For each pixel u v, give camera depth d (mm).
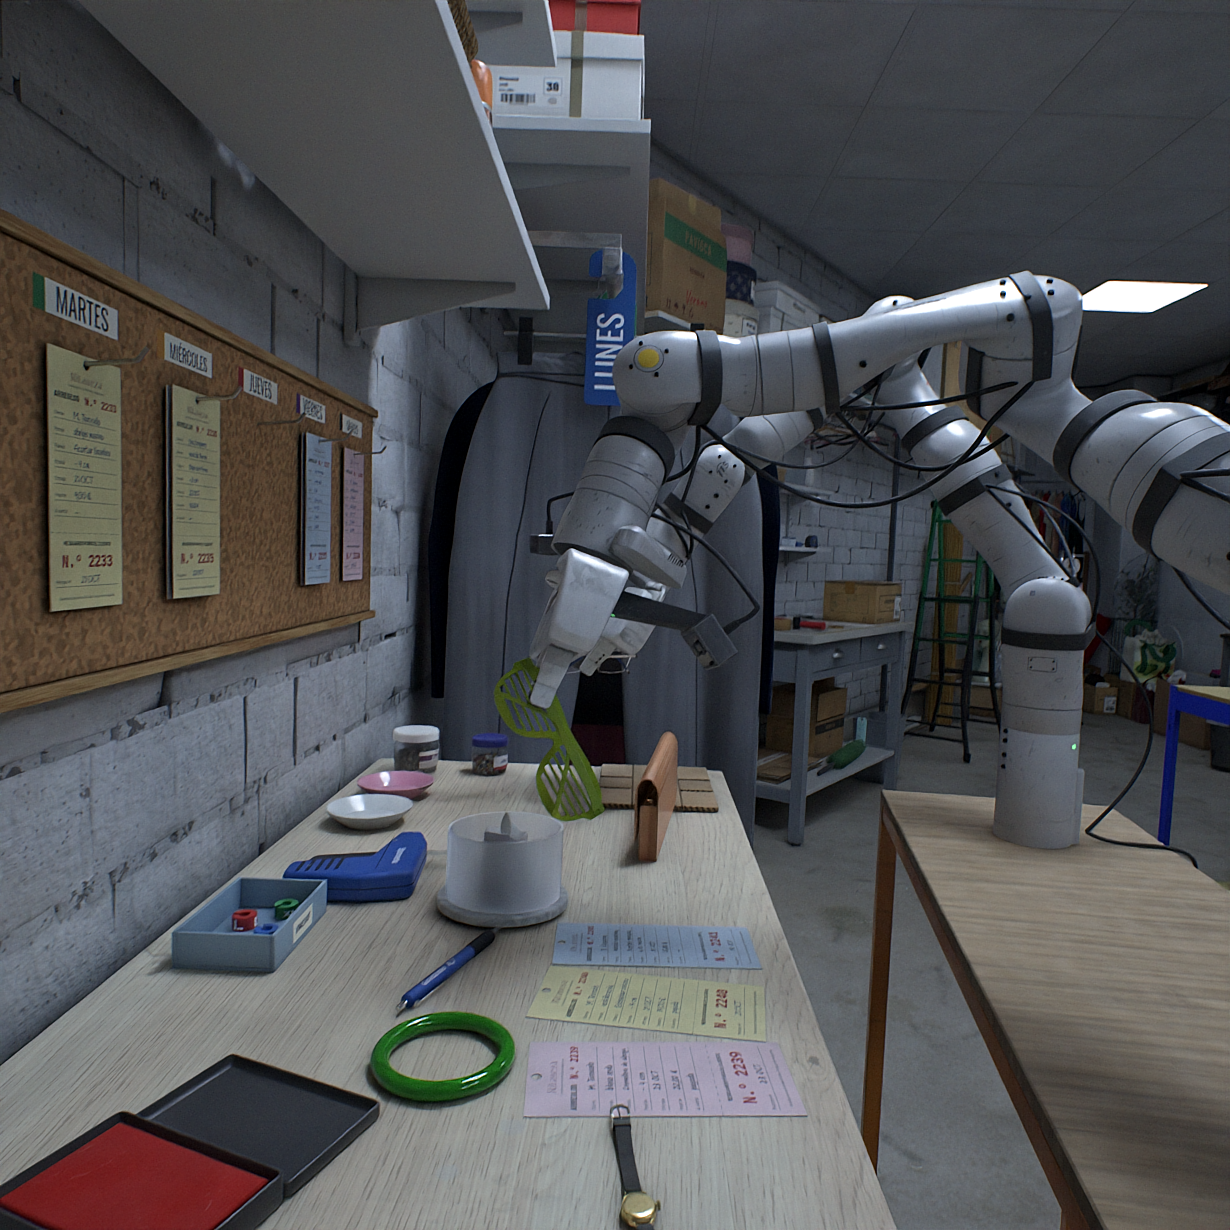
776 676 3715
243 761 868
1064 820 1095
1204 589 6873
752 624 1425
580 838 973
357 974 650
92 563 582
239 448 800
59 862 592
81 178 592
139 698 680
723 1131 489
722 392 765
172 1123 474
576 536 744
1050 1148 560
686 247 3095
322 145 742
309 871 777
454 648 1453
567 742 736
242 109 684
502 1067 526
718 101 3184
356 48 593
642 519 766
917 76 2971
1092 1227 485
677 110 3261
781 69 2959
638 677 1449
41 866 574
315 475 964
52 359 535
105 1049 544
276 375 875
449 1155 462
